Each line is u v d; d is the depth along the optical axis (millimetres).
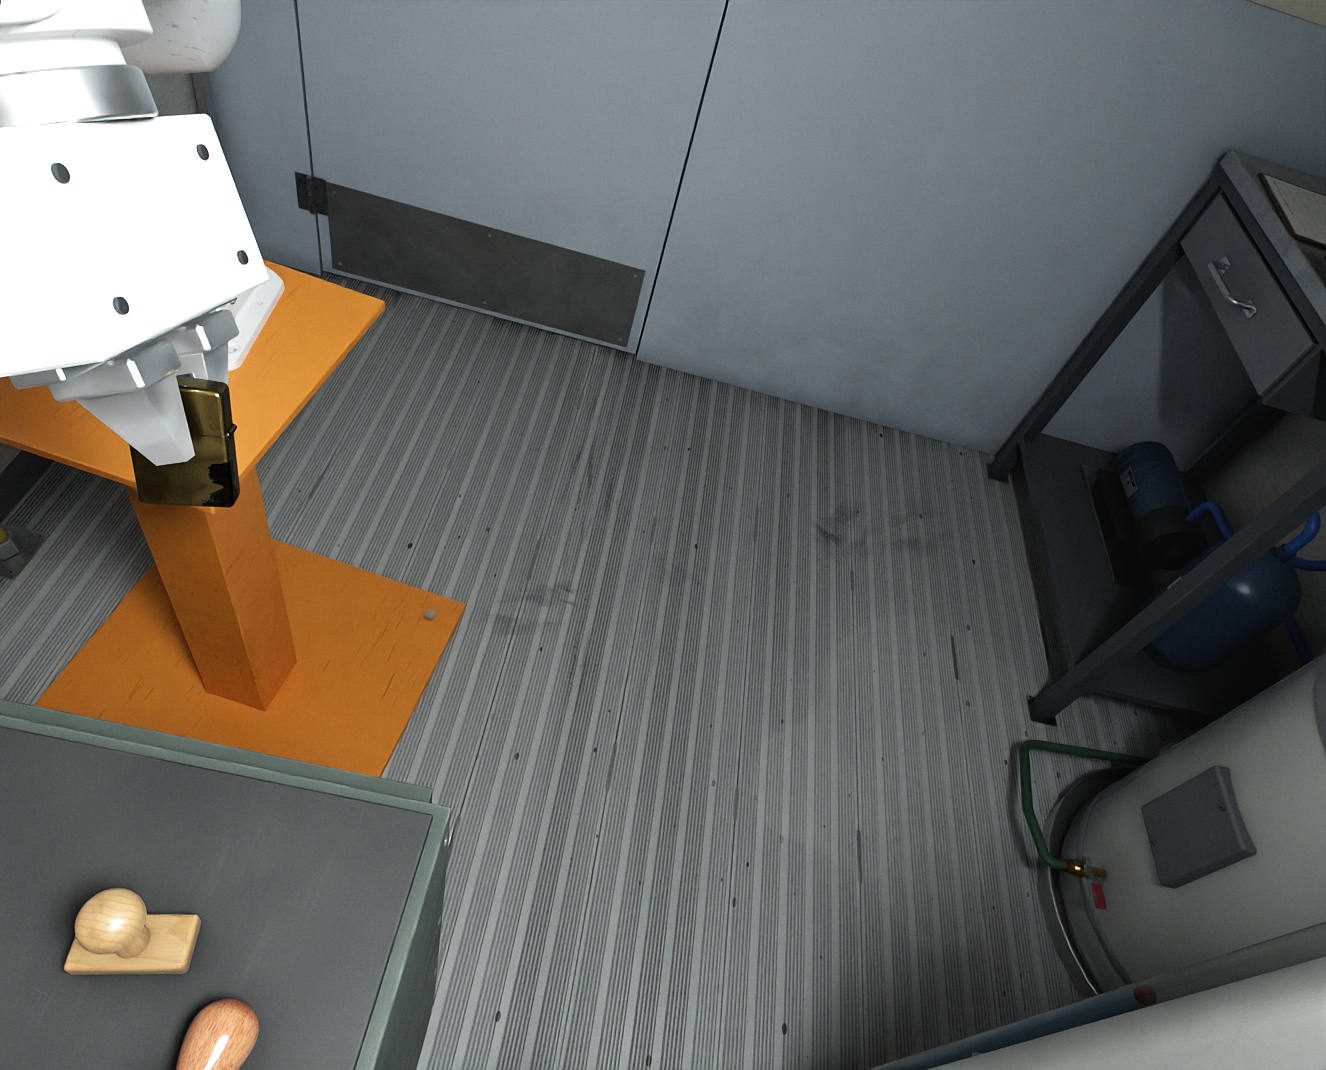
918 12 1494
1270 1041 458
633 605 1682
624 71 1628
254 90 1739
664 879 1364
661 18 1551
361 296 964
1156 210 1710
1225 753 1232
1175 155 1626
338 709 1394
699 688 1598
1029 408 2124
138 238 300
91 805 533
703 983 1282
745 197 1791
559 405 1983
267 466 1681
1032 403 2111
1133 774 1486
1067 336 1955
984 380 2075
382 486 1718
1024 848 1551
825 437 2140
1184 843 1227
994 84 1568
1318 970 449
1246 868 1145
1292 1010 452
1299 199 1463
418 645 1500
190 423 348
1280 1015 457
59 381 281
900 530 1994
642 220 1861
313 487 1674
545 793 1404
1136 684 1664
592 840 1374
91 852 517
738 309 2003
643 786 1453
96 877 509
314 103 1747
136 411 319
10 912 489
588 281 1994
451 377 1957
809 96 1622
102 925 433
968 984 1373
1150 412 2090
